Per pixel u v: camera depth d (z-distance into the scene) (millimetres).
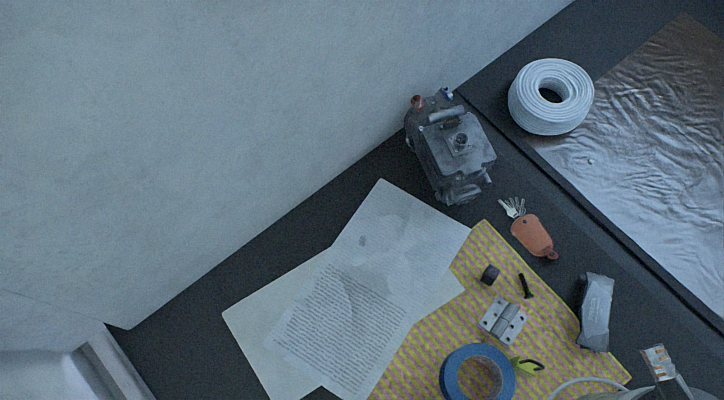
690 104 982
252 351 812
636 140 953
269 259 863
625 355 815
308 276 853
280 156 709
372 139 893
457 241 874
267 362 806
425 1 651
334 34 571
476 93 985
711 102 984
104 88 412
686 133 959
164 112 481
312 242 874
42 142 411
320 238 877
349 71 657
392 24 639
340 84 667
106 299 683
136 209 571
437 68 846
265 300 838
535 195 911
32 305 693
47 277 556
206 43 449
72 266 571
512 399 786
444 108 848
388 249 871
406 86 817
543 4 955
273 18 483
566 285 854
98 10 357
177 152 542
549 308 837
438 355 808
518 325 818
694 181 923
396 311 830
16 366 734
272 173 732
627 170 931
